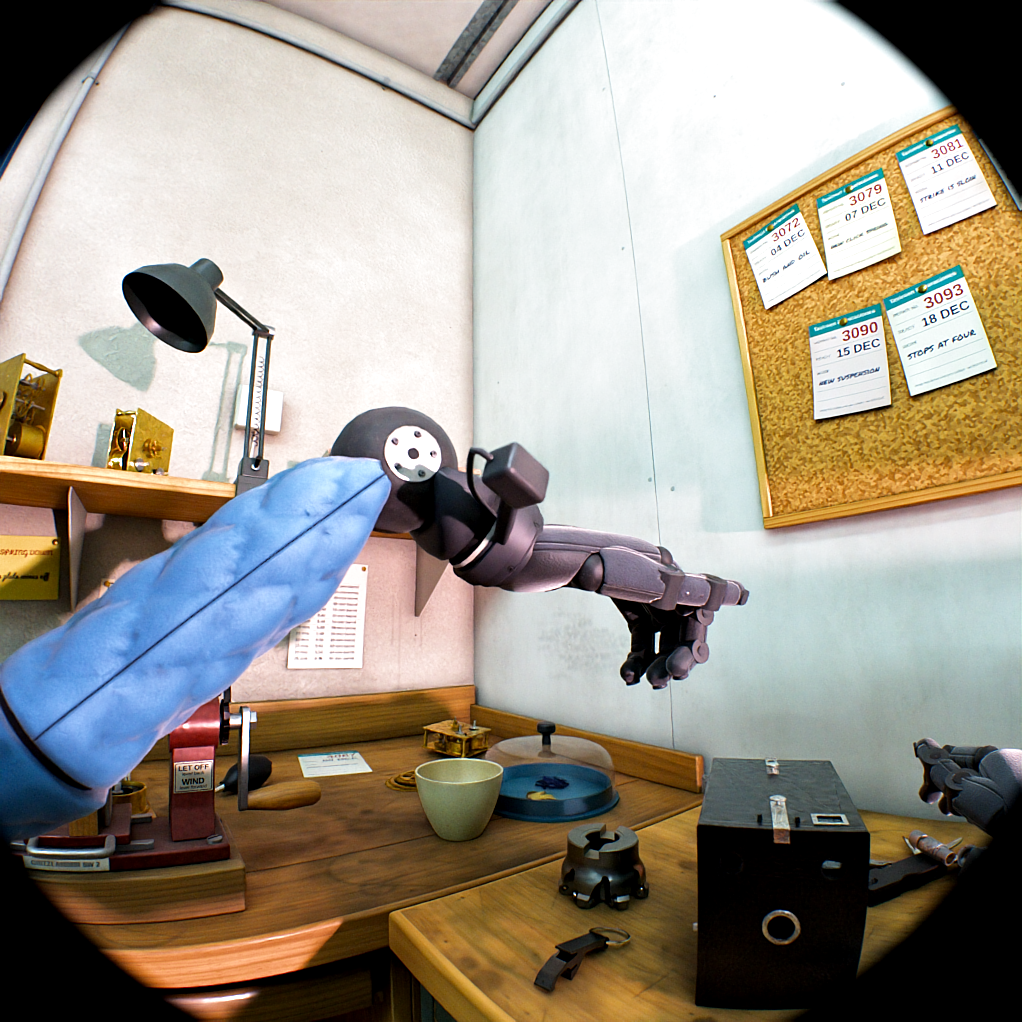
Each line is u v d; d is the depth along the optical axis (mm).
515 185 1293
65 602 789
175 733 411
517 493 220
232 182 1083
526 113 1292
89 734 180
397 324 1259
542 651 1003
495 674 1122
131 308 618
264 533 226
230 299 719
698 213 805
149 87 1001
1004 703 423
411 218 1346
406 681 1101
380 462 257
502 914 361
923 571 507
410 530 295
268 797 452
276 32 1187
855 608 561
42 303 837
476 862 489
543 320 1126
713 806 292
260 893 411
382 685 1070
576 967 285
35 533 781
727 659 687
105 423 872
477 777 614
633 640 367
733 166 754
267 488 247
